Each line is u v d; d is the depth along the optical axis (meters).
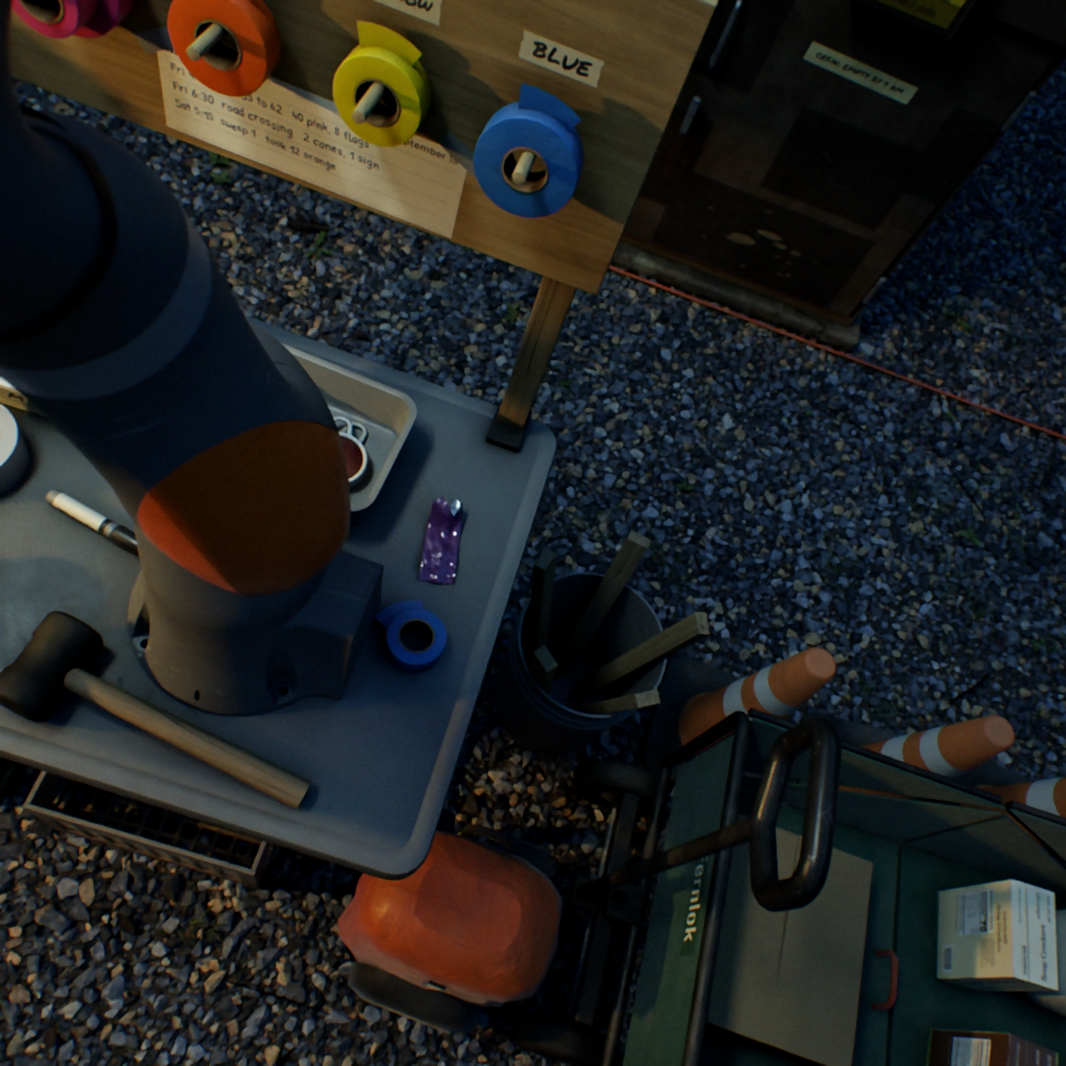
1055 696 2.118
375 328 2.153
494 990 1.160
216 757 0.908
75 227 0.379
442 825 1.314
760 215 2.201
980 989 1.469
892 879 1.547
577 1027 1.413
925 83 1.837
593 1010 1.415
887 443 2.357
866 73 1.850
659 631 1.596
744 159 2.086
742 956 1.315
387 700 1.004
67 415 0.504
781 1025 1.285
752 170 2.104
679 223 2.283
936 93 1.848
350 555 0.913
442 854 1.206
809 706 1.954
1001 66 1.772
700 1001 1.106
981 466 2.400
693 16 0.677
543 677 1.415
